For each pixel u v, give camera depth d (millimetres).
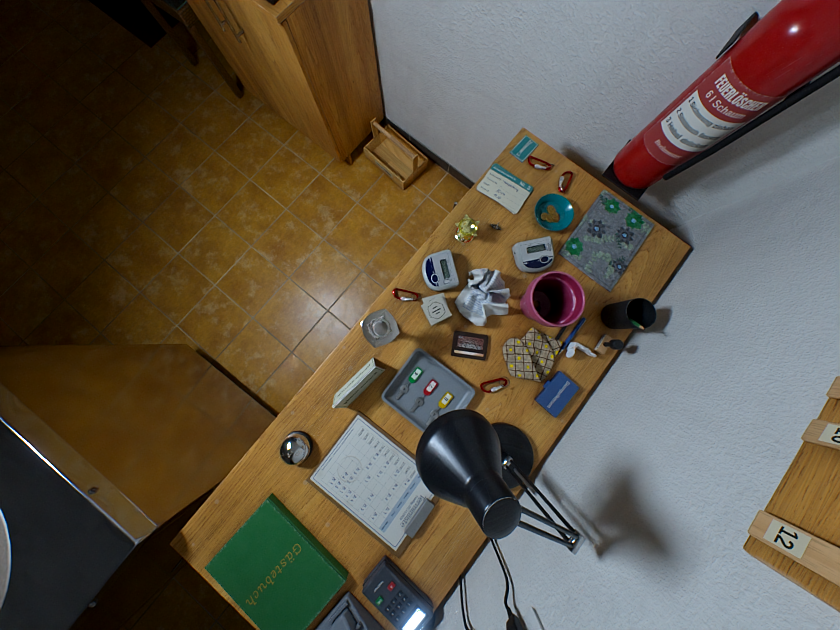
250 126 1670
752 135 663
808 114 581
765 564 301
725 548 342
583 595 438
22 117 1668
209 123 1671
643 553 410
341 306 1525
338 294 1534
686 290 714
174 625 1309
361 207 1605
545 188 813
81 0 1785
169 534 749
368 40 1164
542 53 818
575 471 619
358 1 1017
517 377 727
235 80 1713
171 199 1602
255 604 637
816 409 358
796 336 434
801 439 351
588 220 796
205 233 1576
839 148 589
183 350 1320
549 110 942
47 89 1694
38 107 1677
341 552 677
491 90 1025
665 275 780
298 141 1659
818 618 260
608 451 582
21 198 1596
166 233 1574
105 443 723
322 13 942
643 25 636
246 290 1533
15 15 1766
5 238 1562
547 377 738
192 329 1501
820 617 259
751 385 441
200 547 675
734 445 406
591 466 592
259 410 1304
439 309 696
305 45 967
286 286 1538
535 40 803
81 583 574
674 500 423
